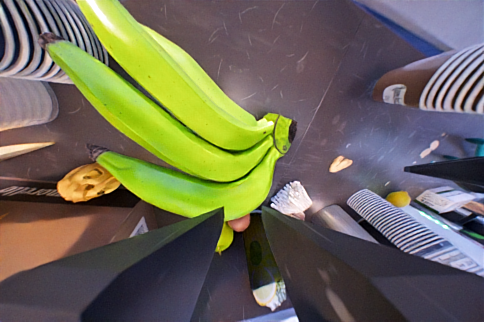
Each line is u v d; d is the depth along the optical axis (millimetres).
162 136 88
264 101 168
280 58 143
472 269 180
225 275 253
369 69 164
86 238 134
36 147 138
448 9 166
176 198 97
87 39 97
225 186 124
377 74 170
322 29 133
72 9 90
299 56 144
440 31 181
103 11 64
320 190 311
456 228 448
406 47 155
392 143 257
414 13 164
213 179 115
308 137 213
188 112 94
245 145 127
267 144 146
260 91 160
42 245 118
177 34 118
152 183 94
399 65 167
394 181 353
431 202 421
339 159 250
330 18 128
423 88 116
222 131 106
